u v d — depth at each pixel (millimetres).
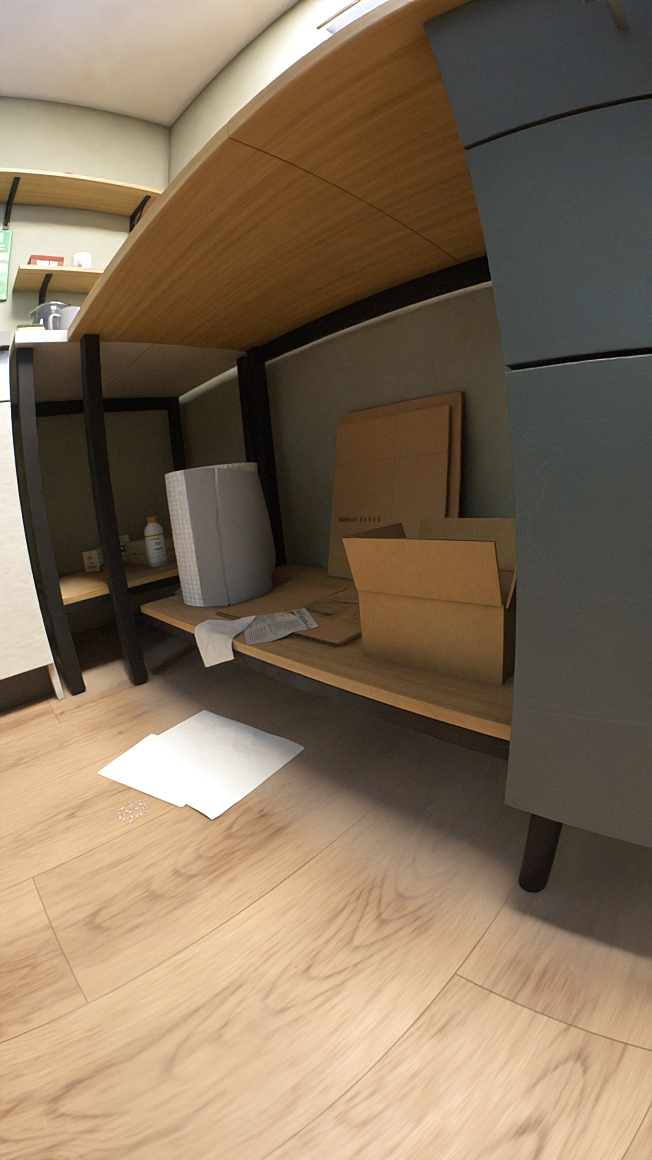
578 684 267
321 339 1097
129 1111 149
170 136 1385
